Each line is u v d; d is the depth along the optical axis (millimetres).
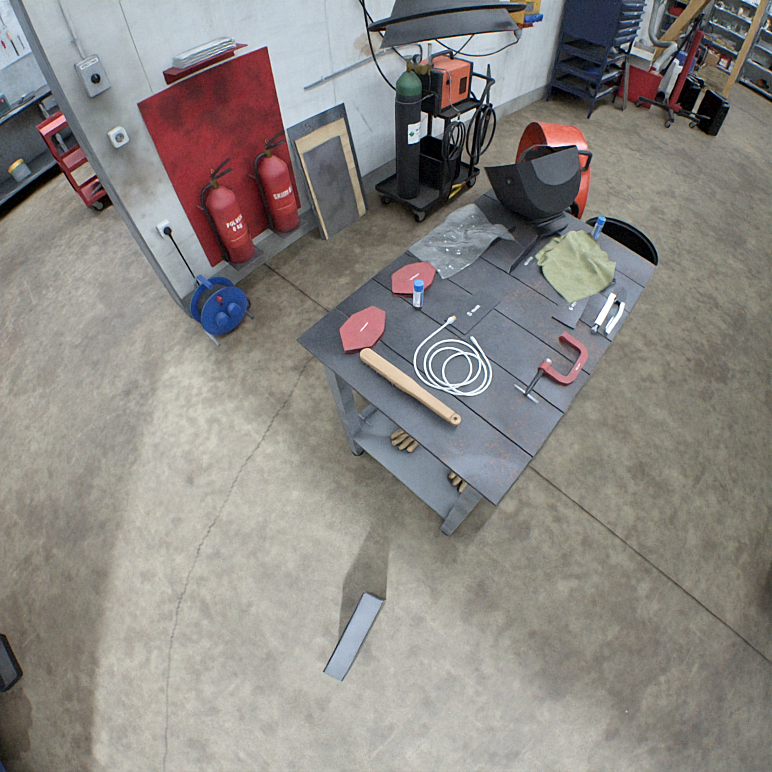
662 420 1782
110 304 2253
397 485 1682
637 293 1086
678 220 2564
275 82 1596
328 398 1888
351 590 1478
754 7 3905
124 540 1560
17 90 2637
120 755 1097
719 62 5088
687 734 1086
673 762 1036
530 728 1190
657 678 1228
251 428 1821
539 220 1155
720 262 2351
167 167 1483
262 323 2116
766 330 2054
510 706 1239
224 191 1666
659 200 2682
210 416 1855
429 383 946
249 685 1292
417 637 1385
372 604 1168
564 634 1358
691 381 1884
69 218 2815
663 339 2019
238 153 1712
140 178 1429
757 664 1175
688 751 1047
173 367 1998
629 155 3019
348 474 1710
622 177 2818
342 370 975
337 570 1516
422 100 1946
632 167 2913
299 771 1130
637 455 1703
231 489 1681
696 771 993
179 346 2064
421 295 1009
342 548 1559
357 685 1300
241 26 1279
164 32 1080
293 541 1574
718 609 1329
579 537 1542
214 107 1458
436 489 1437
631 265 1145
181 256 1792
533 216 1148
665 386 1874
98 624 1371
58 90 945
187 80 1283
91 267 2450
